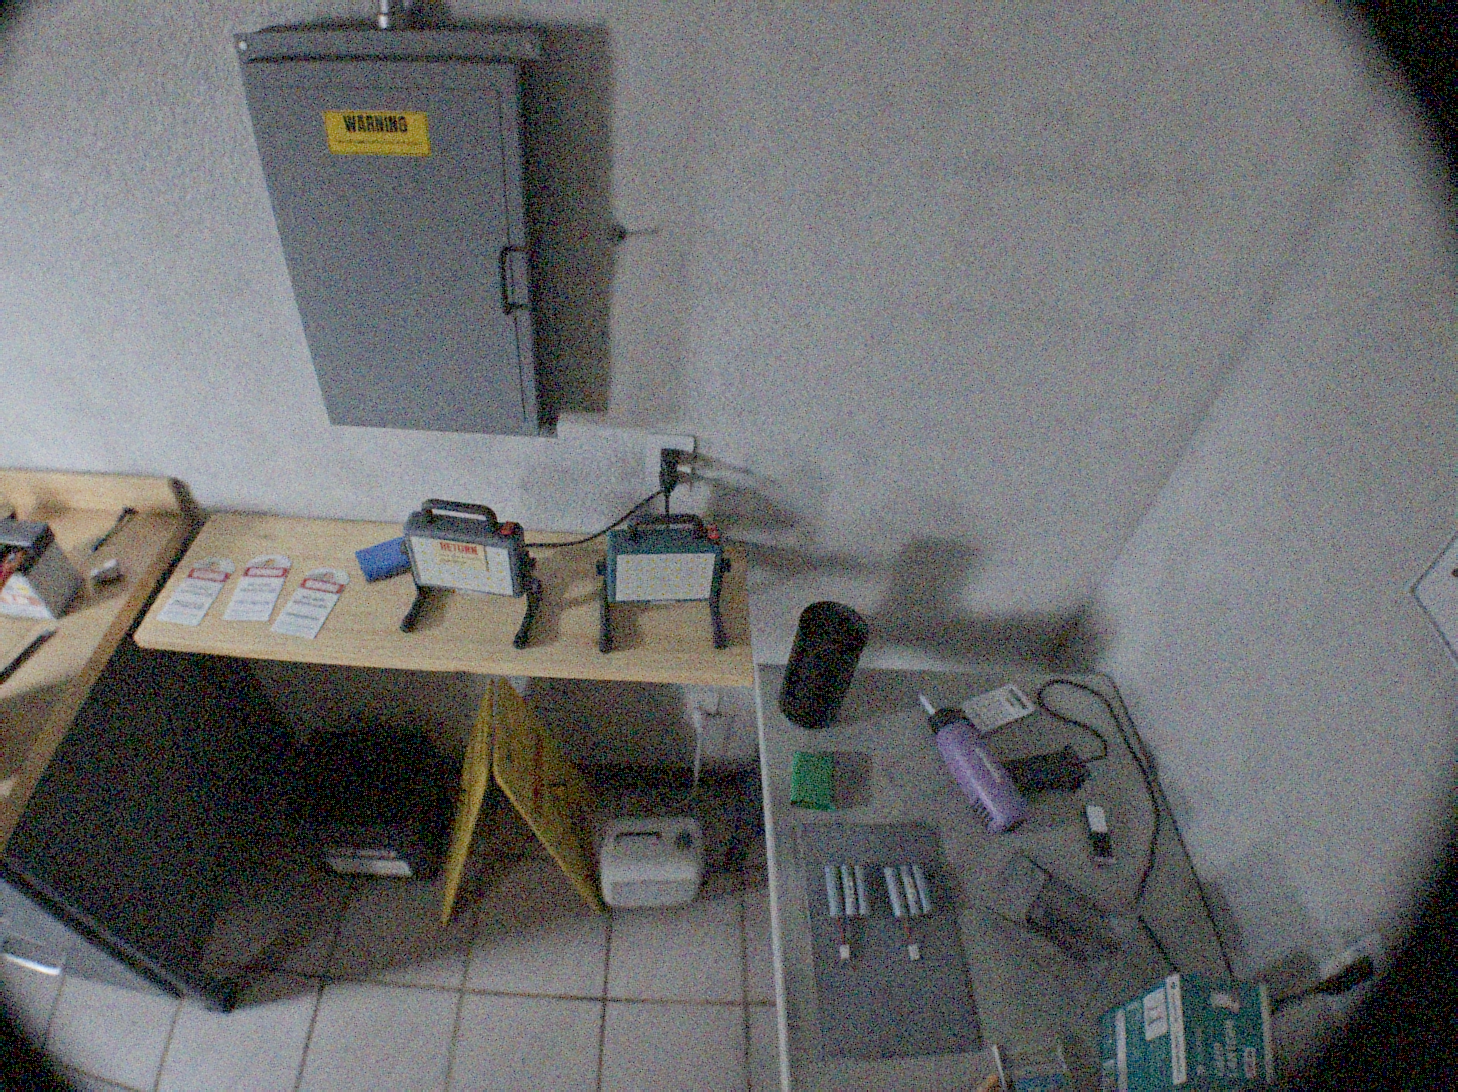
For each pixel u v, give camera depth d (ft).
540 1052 4.583
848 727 3.801
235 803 4.997
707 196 2.840
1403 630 2.324
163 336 3.247
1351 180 2.569
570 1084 4.454
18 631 3.262
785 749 3.682
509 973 4.940
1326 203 2.718
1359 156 2.511
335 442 3.674
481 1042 4.593
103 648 3.310
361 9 2.374
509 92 2.291
